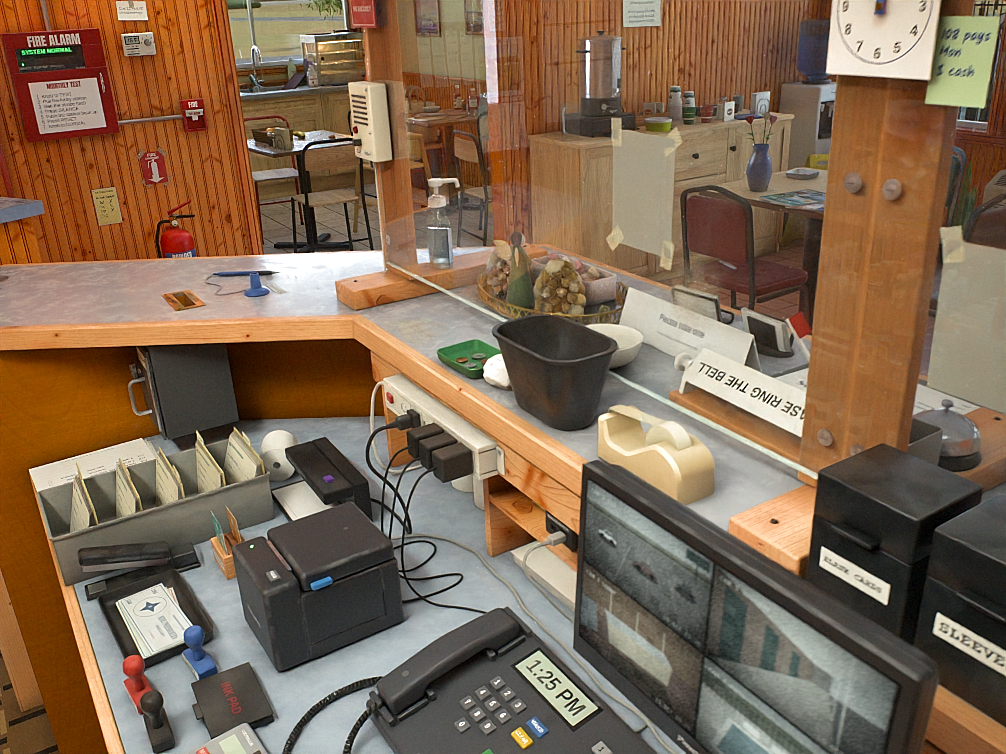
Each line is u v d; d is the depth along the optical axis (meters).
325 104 7.817
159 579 1.377
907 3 0.695
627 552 0.741
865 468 0.773
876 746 0.553
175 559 1.401
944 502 0.718
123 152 3.949
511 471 1.246
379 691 1.082
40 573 1.831
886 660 0.536
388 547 1.217
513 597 1.321
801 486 0.938
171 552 1.411
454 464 1.246
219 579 1.391
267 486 1.519
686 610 0.689
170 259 2.029
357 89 1.556
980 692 0.685
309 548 1.211
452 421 1.325
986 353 0.731
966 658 0.688
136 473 1.563
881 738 0.549
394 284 1.664
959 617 0.685
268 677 1.184
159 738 1.066
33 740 2.137
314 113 7.790
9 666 2.171
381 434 1.831
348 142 5.863
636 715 1.096
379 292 1.652
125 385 1.805
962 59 0.681
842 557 0.772
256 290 1.748
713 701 0.681
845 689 0.566
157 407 1.696
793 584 0.608
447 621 1.276
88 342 1.630
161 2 3.841
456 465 1.248
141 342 1.628
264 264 1.957
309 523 1.269
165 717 1.097
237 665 1.208
